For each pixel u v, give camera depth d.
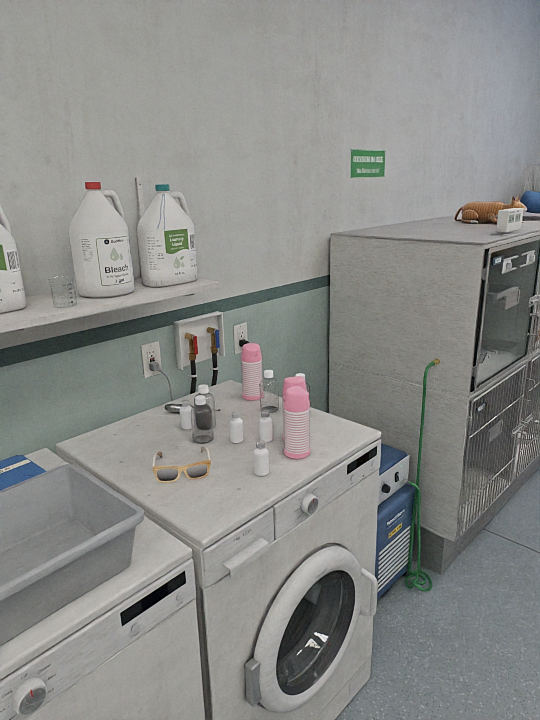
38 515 1.163
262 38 1.880
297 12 1.974
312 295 2.369
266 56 1.909
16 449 1.535
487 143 3.309
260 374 1.821
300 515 1.370
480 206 2.560
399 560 2.275
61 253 1.514
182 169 1.748
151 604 1.053
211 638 1.216
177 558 1.085
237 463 1.433
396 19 2.405
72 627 0.933
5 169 1.368
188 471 1.352
